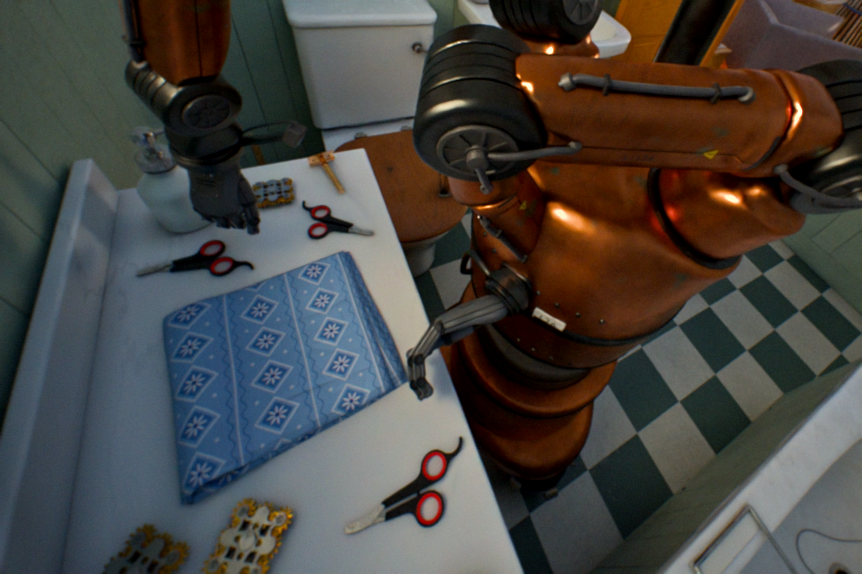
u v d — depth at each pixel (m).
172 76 0.341
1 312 0.372
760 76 0.302
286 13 1.040
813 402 0.991
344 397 0.453
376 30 1.152
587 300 0.462
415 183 1.173
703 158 0.314
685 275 0.432
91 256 0.478
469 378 0.828
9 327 0.377
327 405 0.444
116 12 0.820
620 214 0.432
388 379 0.476
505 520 1.014
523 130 0.261
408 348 0.517
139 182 0.512
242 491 0.389
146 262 0.523
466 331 0.487
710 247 0.421
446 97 0.248
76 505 0.359
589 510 1.065
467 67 0.260
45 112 0.509
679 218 0.426
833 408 0.836
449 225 1.097
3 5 0.482
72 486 0.364
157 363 0.448
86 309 0.445
